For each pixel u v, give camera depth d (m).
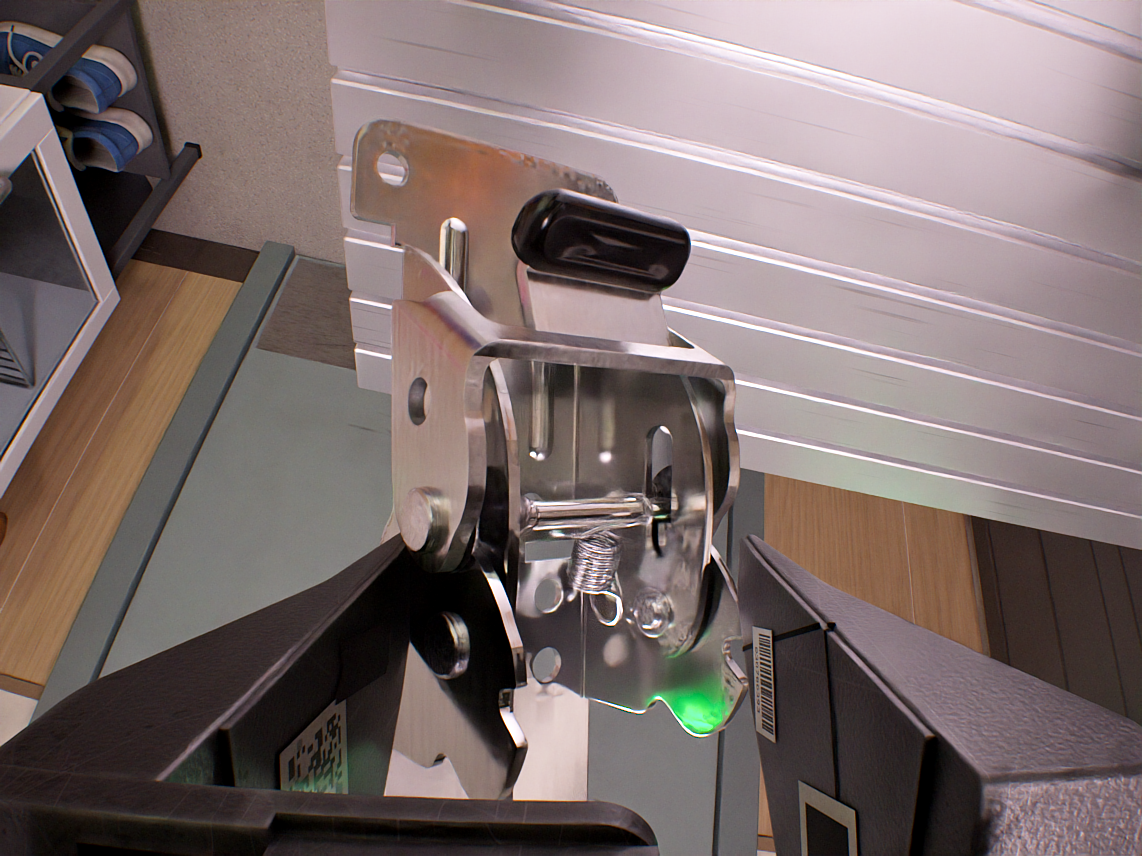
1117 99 0.340
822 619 0.098
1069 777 0.060
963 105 0.358
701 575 0.143
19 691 1.046
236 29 1.178
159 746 0.064
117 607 1.106
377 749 0.114
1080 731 0.067
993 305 0.469
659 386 0.153
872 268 0.449
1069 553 1.151
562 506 0.135
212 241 1.578
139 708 0.071
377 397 1.411
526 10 0.358
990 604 1.315
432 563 0.119
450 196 0.154
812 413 0.567
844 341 0.510
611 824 0.056
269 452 1.311
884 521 1.489
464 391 0.113
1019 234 0.420
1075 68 0.332
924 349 0.496
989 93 0.350
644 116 0.391
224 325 1.421
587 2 0.347
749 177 0.412
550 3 0.361
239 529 1.226
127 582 1.130
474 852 0.055
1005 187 0.390
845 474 0.624
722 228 0.442
